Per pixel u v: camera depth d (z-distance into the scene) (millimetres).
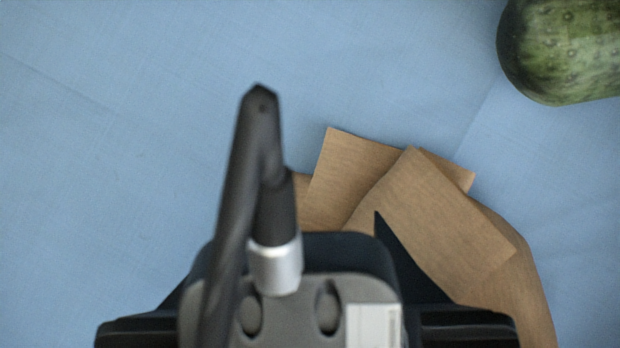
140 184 401
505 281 359
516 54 352
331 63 394
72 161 401
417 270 292
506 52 358
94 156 401
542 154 393
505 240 350
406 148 383
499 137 393
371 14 391
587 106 391
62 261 405
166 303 284
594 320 398
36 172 402
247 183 150
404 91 393
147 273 404
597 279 396
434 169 370
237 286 160
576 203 394
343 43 393
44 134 401
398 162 379
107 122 399
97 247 404
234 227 153
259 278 170
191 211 401
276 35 394
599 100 390
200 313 163
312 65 394
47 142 401
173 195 401
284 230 162
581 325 398
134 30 396
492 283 361
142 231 402
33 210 404
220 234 154
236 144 148
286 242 164
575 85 346
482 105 393
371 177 388
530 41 345
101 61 397
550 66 342
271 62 395
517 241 368
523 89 361
